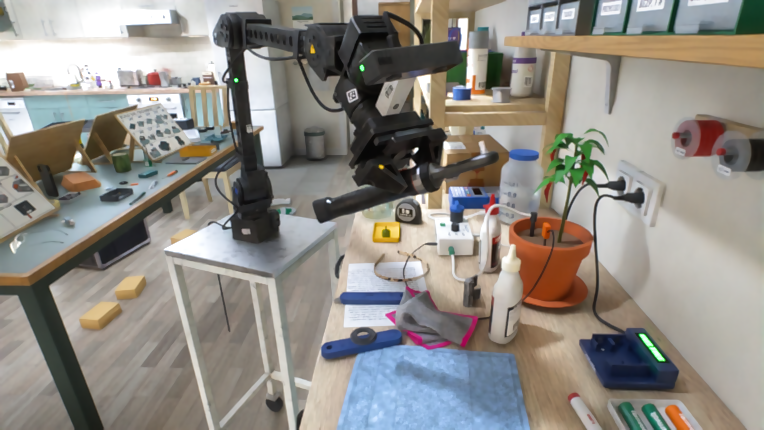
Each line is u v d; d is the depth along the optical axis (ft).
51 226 5.398
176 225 11.460
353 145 1.757
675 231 2.342
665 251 2.432
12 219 5.159
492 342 2.398
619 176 2.842
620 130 2.930
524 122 4.005
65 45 16.715
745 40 1.047
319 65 1.877
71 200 6.190
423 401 2.002
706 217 2.103
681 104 2.289
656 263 2.519
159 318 7.616
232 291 8.384
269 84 14.909
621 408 1.893
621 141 2.918
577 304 2.716
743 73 1.872
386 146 1.666
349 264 3.257
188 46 16.541
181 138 9.079
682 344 2.287
